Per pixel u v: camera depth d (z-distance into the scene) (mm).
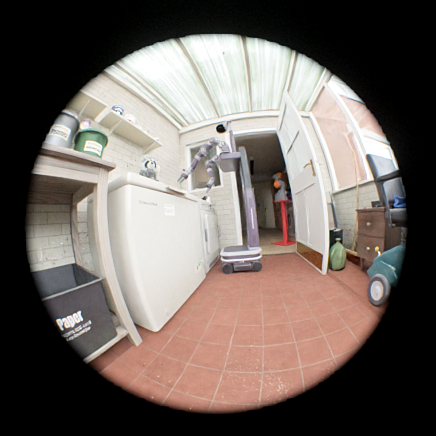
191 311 757
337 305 479
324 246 903
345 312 390
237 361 342
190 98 1374
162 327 577
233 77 997
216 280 1251
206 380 251
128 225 493
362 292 445
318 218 1022
